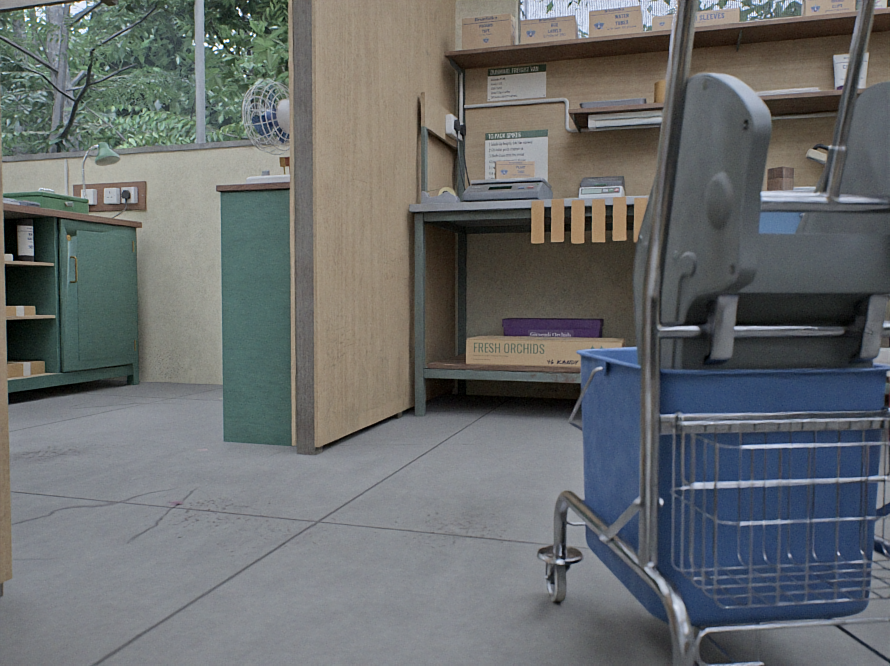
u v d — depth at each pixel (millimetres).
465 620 1119
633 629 1090
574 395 3529
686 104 811
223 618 1125
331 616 1133
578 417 2990
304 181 2246
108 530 1546
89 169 4283
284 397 2414
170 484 1923
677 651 723
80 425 2794
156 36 19357
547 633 1077
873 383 847
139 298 4220
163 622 1111
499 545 1456
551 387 3559
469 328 3665
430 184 3281
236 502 1756
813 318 837
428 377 3001
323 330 2287
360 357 2563
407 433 2639
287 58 8589
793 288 762
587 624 1106
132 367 4048
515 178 2994
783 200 738
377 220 2695
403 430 2697
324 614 1140
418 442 2477
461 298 3600
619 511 952
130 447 2391
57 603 1180
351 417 2497
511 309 3600
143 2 10353
